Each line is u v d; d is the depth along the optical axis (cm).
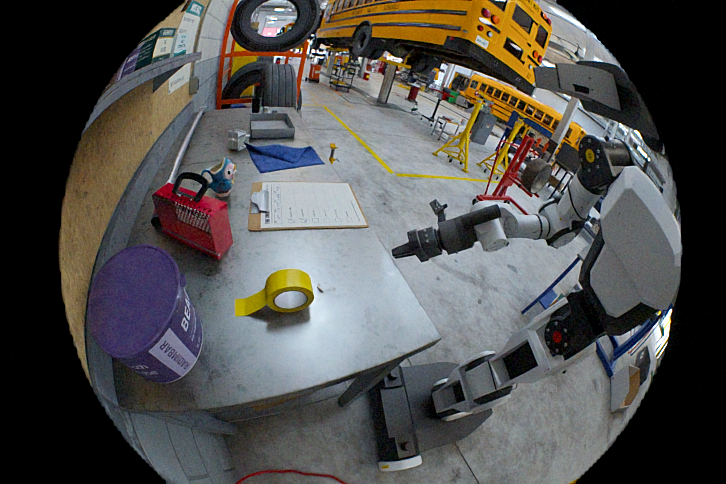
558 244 56.2
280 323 40.7
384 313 48.1
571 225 51.0
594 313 36.3
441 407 87.1
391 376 101.0
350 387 84.5
